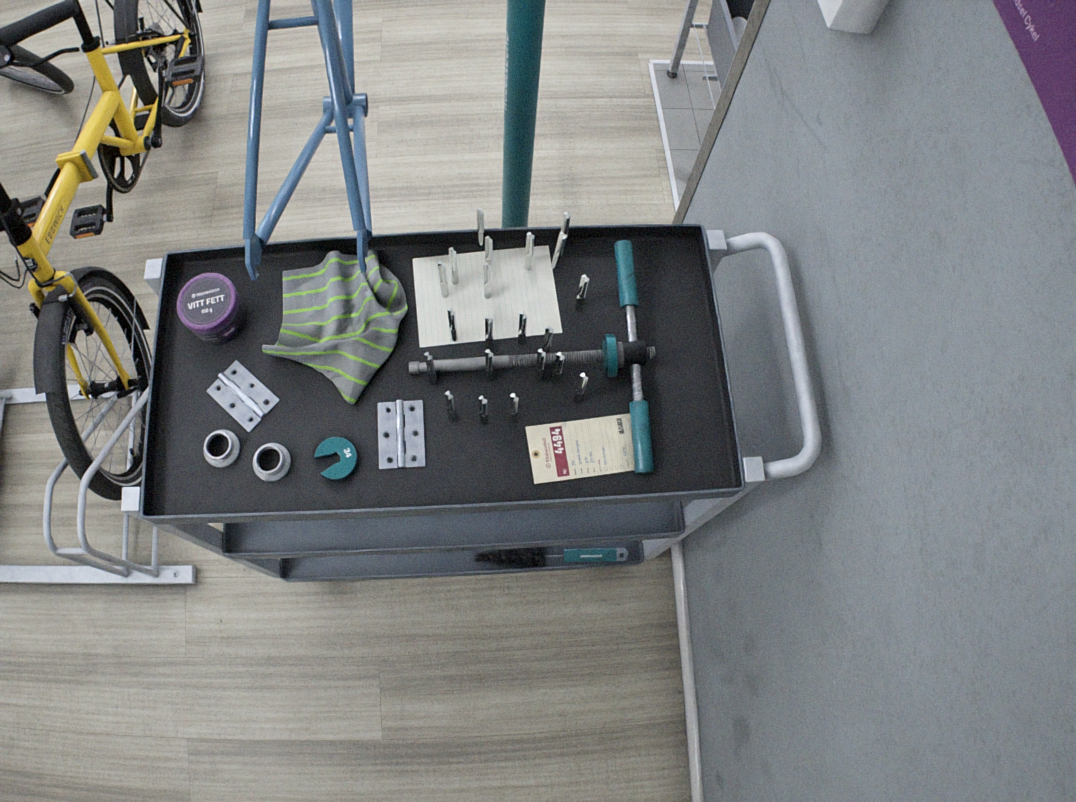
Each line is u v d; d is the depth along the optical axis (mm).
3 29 967
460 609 1717
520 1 971
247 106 2117
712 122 1301
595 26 2248
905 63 672
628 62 2205
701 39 2251
